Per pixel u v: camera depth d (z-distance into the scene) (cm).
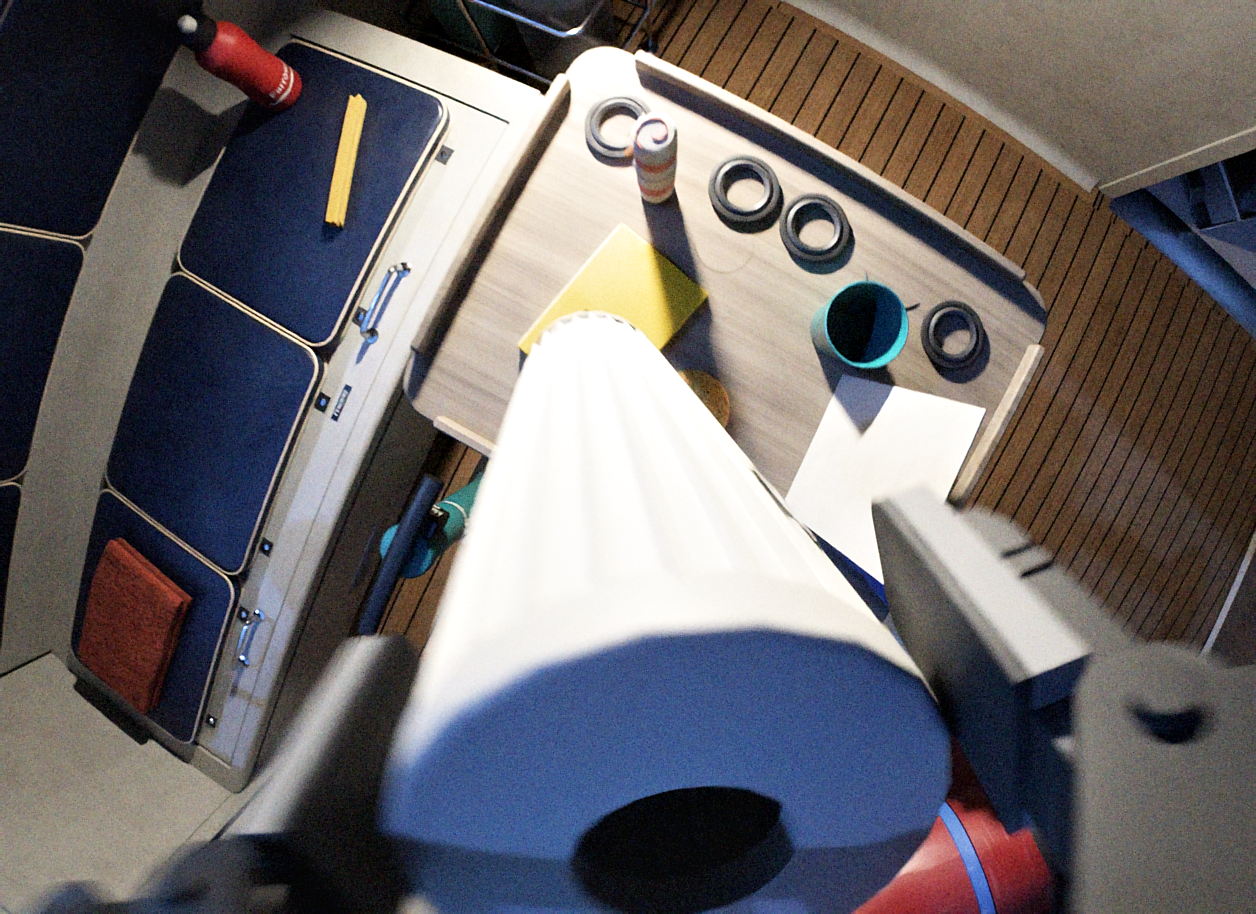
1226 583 129.2
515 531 8.7
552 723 5.2
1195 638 131.3
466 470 134.5
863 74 120.4
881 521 7.2
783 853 6.4
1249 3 54.8
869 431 52.6
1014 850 37.8
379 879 5.8
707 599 5.5
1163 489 127.4
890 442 49.2
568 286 59.4
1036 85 103.2
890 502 7.0
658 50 122.5
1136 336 123.6
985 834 39.5
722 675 5.2
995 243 123.3
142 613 86.8
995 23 94.1
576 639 5.2
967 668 5.1
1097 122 101.2
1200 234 119.9
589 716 5.2
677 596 5.5
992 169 121.3
